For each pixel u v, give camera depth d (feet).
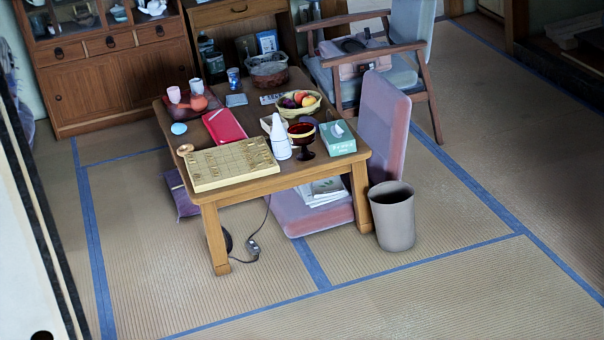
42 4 18.688
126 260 14.811
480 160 15.963
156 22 19.048
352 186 14.116
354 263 13.723
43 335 8.332
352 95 16.035
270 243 14.588
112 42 18.969
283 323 12.687
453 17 22.565
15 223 7.780
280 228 14.952
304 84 16.420
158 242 15.158
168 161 17.845
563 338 11.579
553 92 17.938
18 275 7.992
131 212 16.225
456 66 19.851
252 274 13.881
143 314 13.404
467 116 17.587
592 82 17.160
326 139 13.814
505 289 12.621
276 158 13.881
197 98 15.888
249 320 12.869
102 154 18.598
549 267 12.922
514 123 17.020
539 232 13.726
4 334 8.197
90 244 15.444
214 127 15.062
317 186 15.030
